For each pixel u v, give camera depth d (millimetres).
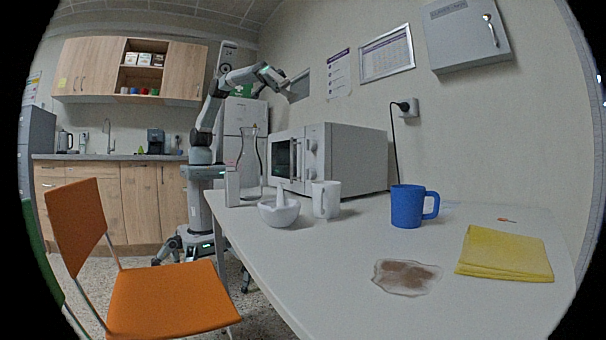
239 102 1723
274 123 1903
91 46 1046
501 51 426
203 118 1036
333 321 149
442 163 678
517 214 367
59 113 1046
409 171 795
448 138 659
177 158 1430
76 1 748
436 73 660
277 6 1949
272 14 2091
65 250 189
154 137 1490
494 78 504
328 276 229
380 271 234
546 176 370
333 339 127
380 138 797
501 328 90
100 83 1173
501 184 497
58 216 199
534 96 395
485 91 536
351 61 1070
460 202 571
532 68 385
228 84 914
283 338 746
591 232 176
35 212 554
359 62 1006
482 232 258
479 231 263
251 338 724
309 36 1428
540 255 157
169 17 1747
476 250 235
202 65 1770
